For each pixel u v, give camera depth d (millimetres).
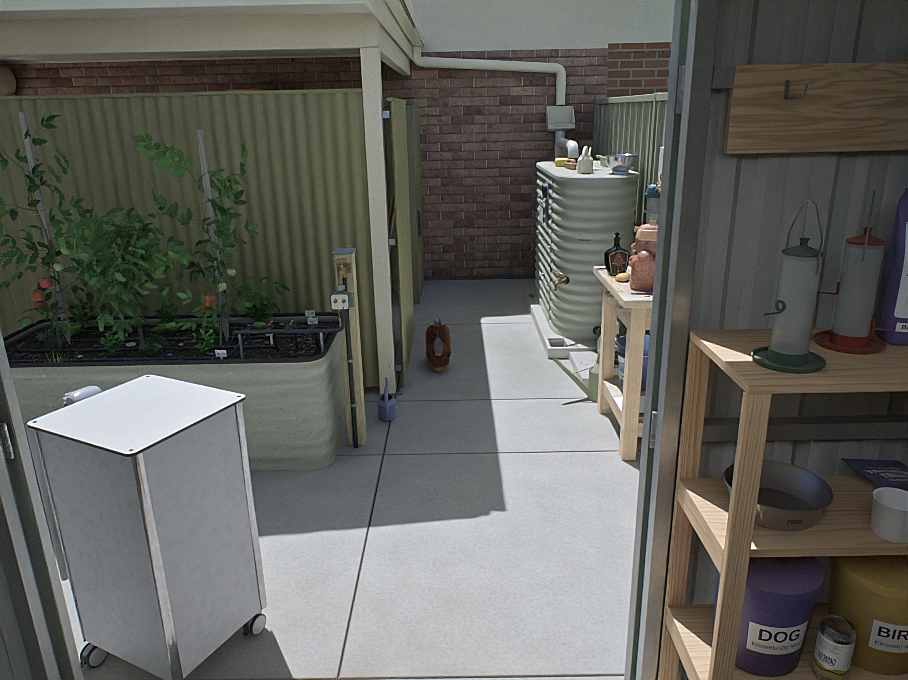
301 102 3834
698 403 1466
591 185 4723
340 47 3735
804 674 1421
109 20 3693
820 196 1393
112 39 3723
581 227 4839
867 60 1325
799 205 1399
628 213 4852
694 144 1321
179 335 3841
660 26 6542
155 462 1880
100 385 3332
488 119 6801
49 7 3141
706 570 1694
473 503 3139
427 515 3053
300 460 3464
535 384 4483
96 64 6647
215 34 3714
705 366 1439
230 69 6659
